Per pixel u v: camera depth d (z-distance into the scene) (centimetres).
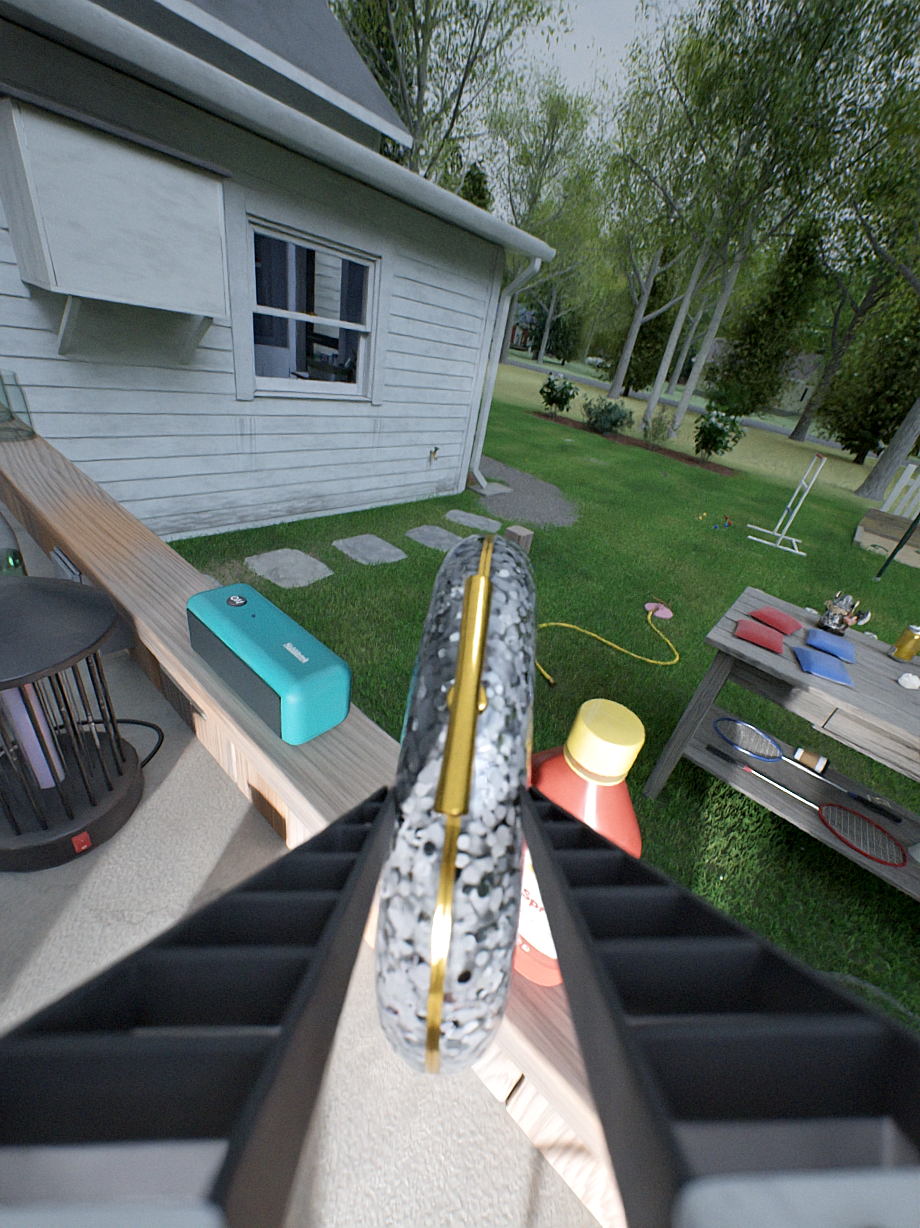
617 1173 5.2
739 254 1093.0
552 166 2522.7
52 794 47.9
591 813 20.5
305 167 255.1
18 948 41.0
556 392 1101.5
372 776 35.8
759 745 192.8
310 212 265.5
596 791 20.4
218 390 271.9
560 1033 24.5
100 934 42.9
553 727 210.7
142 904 45.6
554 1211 34.2
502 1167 35.6
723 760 180.9
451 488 471.9
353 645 233.8
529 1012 25.0
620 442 1029.1
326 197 269.5
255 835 53.3
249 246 252.8
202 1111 5.0
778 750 191.2
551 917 9.0
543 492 555.0
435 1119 37.0
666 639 301.3
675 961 6.7
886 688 145.2
